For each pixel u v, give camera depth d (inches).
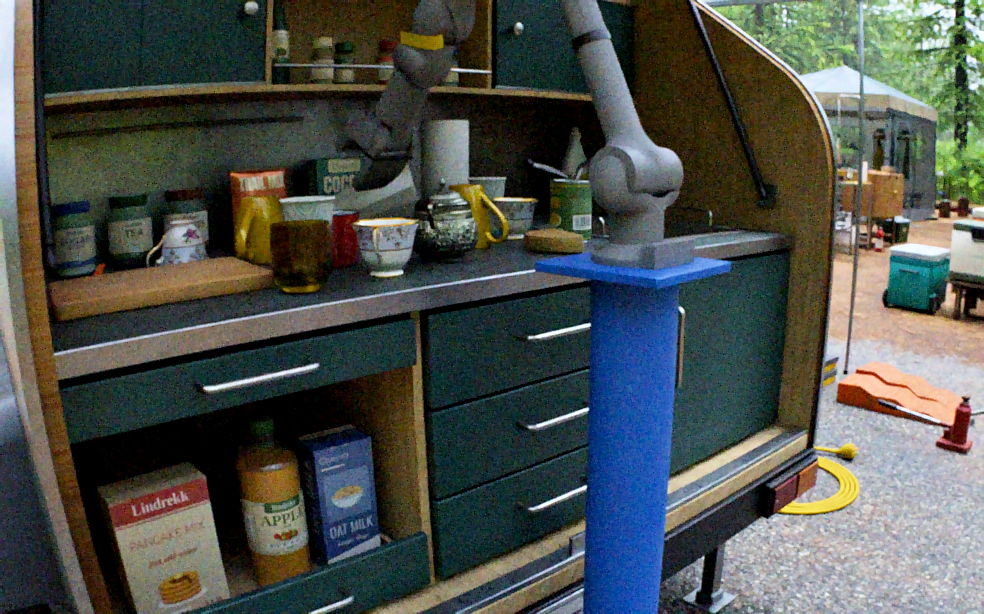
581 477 48.17
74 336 27.13
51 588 38.88
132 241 44.65
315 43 50.81
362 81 60.12
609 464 35.83
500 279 39.97
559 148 77.27
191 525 34.02
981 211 197.42
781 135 61.14
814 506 87.43
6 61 19.79
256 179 51.33
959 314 192.14
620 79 33.51
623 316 33.82
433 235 43.11
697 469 57.80
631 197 32.22
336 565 36.35
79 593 23.43
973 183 670.70
